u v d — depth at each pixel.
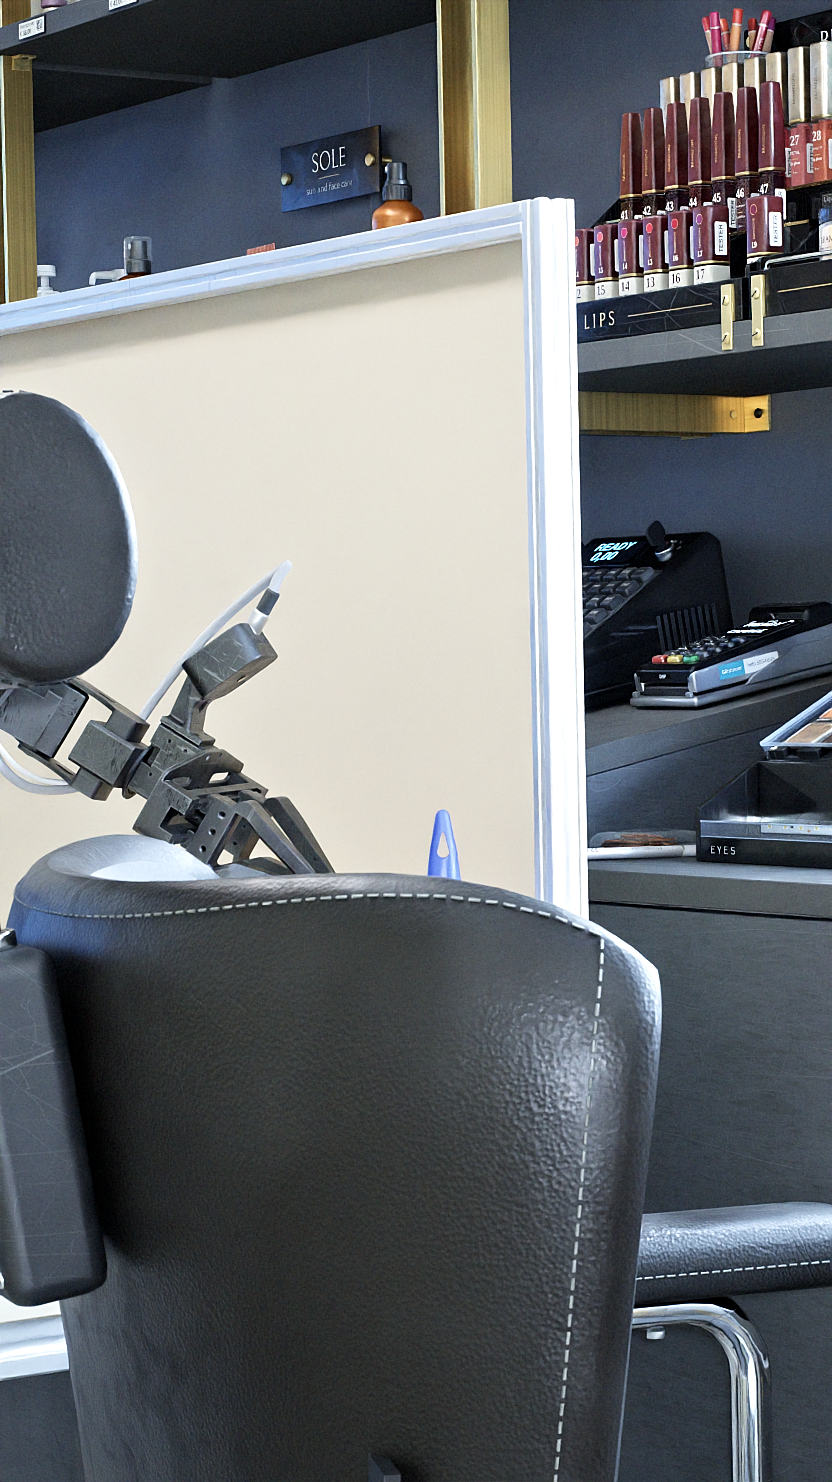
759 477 2.878
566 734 2.125
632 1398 2.306
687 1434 2.260
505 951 1.238
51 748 2.184
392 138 3.297
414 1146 1.242
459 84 2.778
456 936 1.244
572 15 3.064
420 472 2.256
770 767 2.395
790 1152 2.168
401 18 3.213
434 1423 1.248
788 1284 1.849
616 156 3.020
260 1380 1.301
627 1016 1.229
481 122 2.733
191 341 2.482
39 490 1.315
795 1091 2.162
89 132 3.766
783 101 2.647
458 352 2.217
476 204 2.736
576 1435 1.232
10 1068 1.347
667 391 2.812
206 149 3.571
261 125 3.484
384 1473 1.245
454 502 2.226
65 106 3.679
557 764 2.120
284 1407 1.293
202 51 3.365
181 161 3.612
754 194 2.594
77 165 3.790
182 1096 1.308
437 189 3.240
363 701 2.318
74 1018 1.373
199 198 3.585
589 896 2.324
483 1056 1.232
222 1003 1.288
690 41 2.933
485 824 2.210
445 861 2.127
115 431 2.573
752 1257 1.840
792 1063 2.163
